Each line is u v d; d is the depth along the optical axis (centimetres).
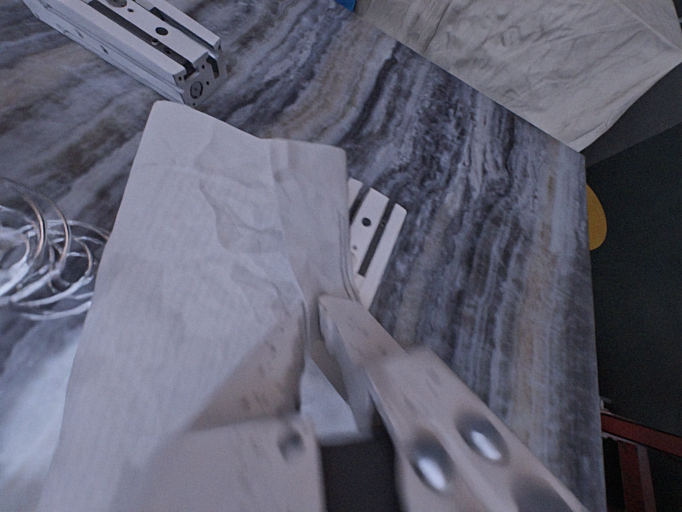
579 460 18.8
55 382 11.7
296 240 9.1
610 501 104.8
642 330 113.6
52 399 11.5
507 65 63.2
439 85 26.5
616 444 108.7
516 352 19.9
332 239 11.3
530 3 53.2
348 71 23.0
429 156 23.1
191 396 10.9
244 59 19.9
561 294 23.2
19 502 10.4
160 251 11.2
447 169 23.3
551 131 70.0
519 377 19.3
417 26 61.6
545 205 26.2
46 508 8.8
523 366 19.7
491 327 19.8
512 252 22.8
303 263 9.5
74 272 13.0
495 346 19.4
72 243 13.3
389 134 22.4
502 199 24.4
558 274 23.8
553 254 24.4
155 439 10.2
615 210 140.7
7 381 11.2
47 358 11.8
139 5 15.3
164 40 15.1
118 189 14.7
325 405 12.9
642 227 126.9
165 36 15.2
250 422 5.1
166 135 12.8
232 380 6.2
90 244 13.5
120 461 9.6
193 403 10.9
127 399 9.8
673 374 101.1
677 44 53.6
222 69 17.9
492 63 63.7
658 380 104.2
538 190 26.5
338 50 23.4
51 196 13.6
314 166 9.6
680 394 97.9
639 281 120.5
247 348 11.9
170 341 10.6
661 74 55.0
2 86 14.4
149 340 10.3
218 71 17.7
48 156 14.1
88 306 12.8
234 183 13.5
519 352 20.0
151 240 11.2
